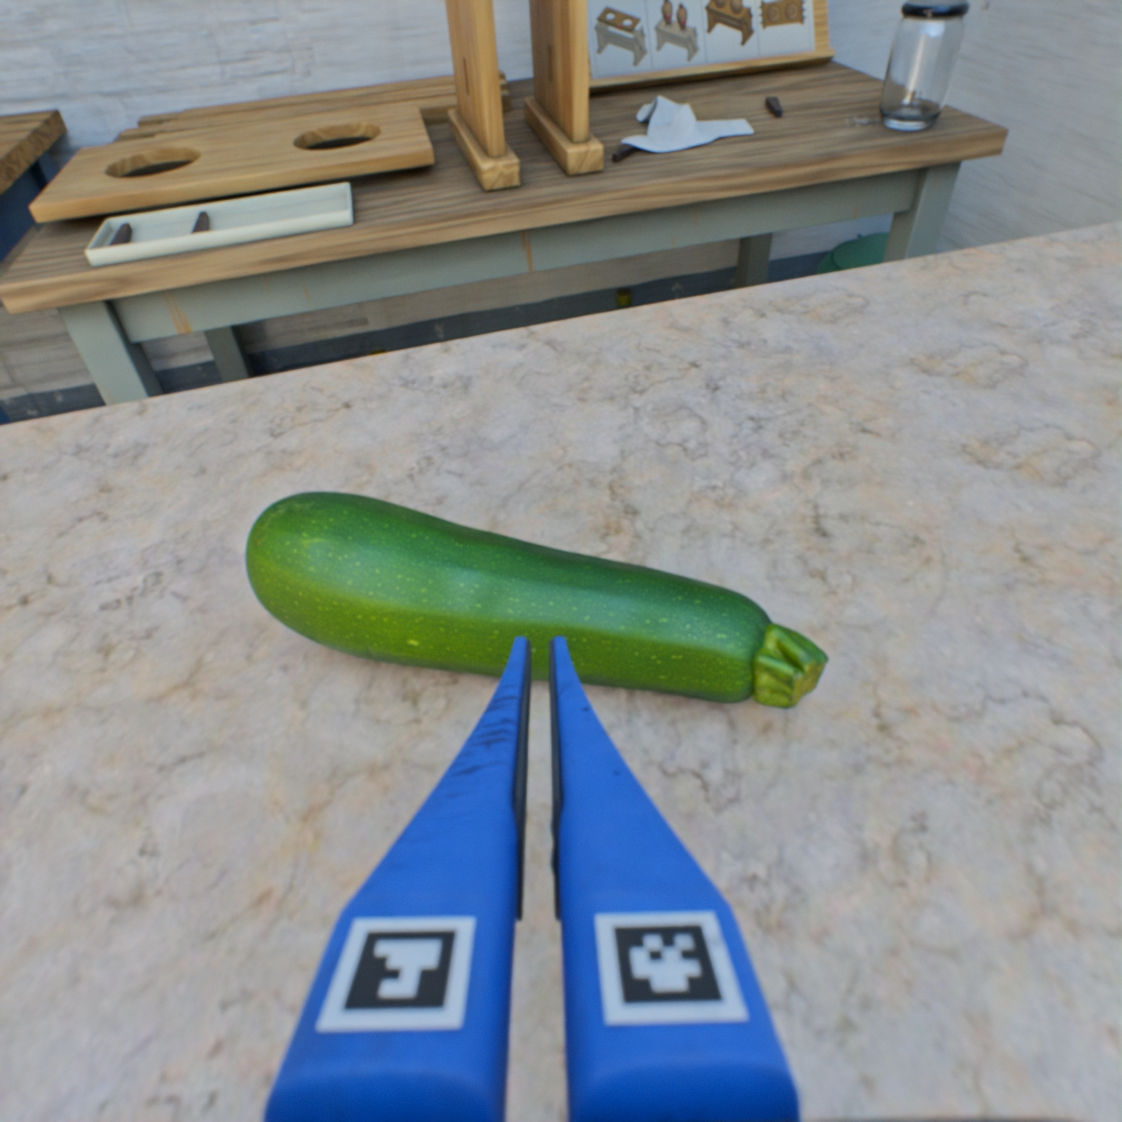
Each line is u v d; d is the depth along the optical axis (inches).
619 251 38.12
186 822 8.47
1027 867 7.58
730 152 36.99
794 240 65.64
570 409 14.20
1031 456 12.41
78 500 13.04
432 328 62.07
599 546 11.42
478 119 35.10
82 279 30.61
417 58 49.47
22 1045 6.92
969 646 9.64
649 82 46.86
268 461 13.56
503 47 50.33
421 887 3.32
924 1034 6.58
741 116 41.64
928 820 8.00
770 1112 2.50
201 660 10.22
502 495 12.44
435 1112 2.46
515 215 33.67
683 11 46.58
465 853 3.60
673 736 8.94
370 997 2.69
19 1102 6.60
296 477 13.15
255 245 31.59
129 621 10.83
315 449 13.74
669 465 12.77
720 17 47.10
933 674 9.36
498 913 3.30
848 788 8.32
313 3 46.14
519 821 4.28
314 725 9.34
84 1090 6.64
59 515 12.76
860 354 15.09
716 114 42.22
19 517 12.79
